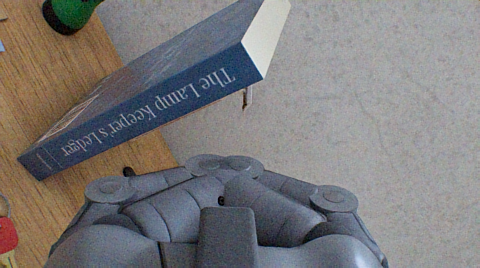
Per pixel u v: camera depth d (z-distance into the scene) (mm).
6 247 257
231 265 87
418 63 352
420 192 393
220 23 274
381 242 426
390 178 398
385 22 349
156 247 111
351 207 149
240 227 99
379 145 390
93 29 403
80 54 377
